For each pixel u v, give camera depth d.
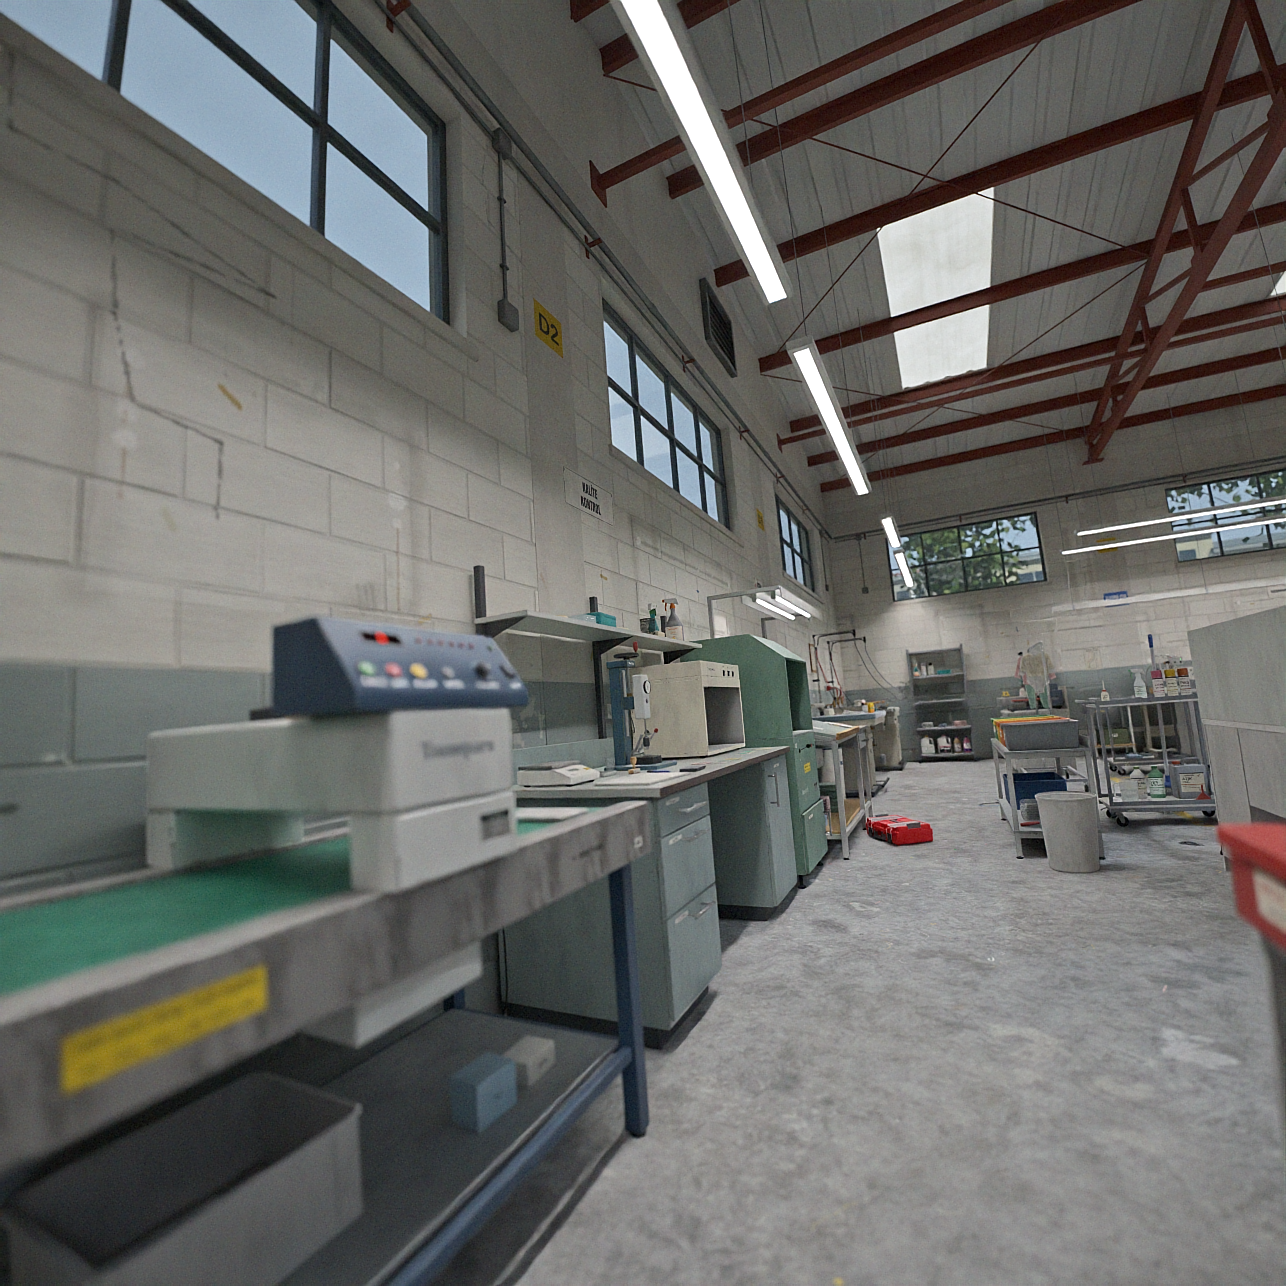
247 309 1.624
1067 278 5.936
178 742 1.156
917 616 9.799
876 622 10.073
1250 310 6.388
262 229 1.687
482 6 2.830
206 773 1.106
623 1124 1.519
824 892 3.328
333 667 0.877
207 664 1.438
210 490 1.489
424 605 2.089
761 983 2.273
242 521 1.555
